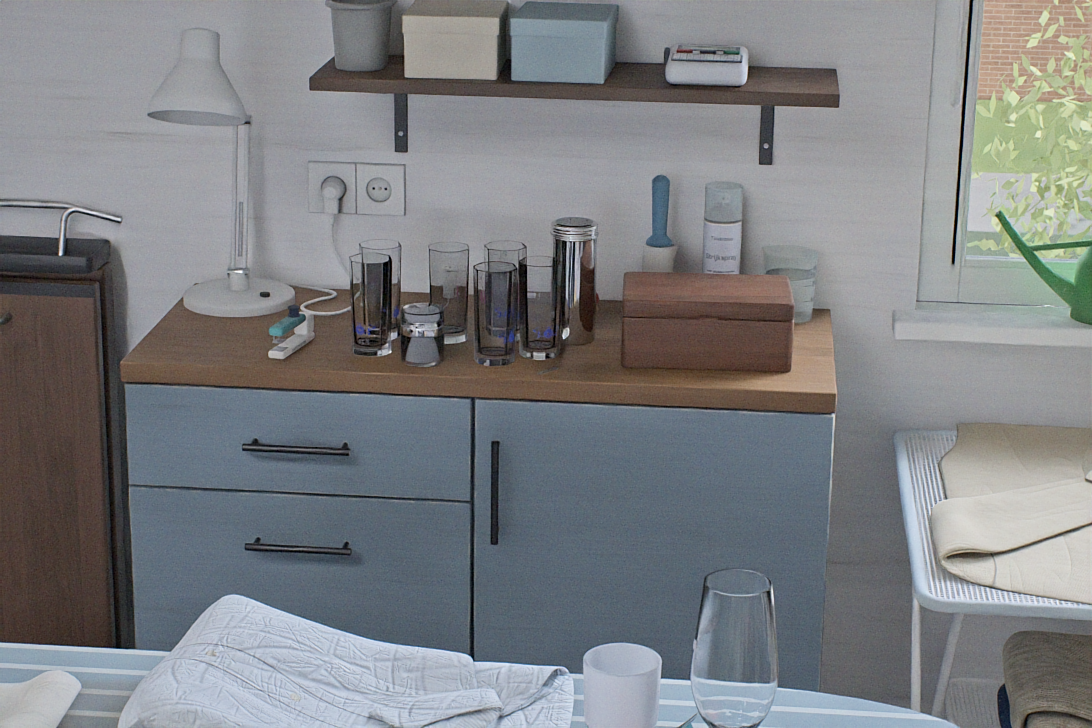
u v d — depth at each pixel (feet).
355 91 10.647
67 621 11.882
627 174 11.353
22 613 11.894
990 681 11.243
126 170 11.606
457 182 11.452
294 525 10.546
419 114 11.368
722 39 11.107
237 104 10.263
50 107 11.547
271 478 10.488
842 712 7.028
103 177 11.629
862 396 11.573
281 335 10.408
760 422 10.173
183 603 10.721
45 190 11.681
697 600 10.457
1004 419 11.535
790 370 10.361
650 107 11.241
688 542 10.377
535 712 6.959
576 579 10.486
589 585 10.489
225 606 7.109
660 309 10.290
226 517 10.568
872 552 11.818
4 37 11.463
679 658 10.552
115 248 11.736
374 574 10.580
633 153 11.318
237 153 11.261
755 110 11.194
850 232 11.328
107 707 6.990
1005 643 10.825
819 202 11.298
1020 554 9.780
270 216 11.602
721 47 10.888
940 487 10.616
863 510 11.754
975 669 11.954
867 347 11.494
